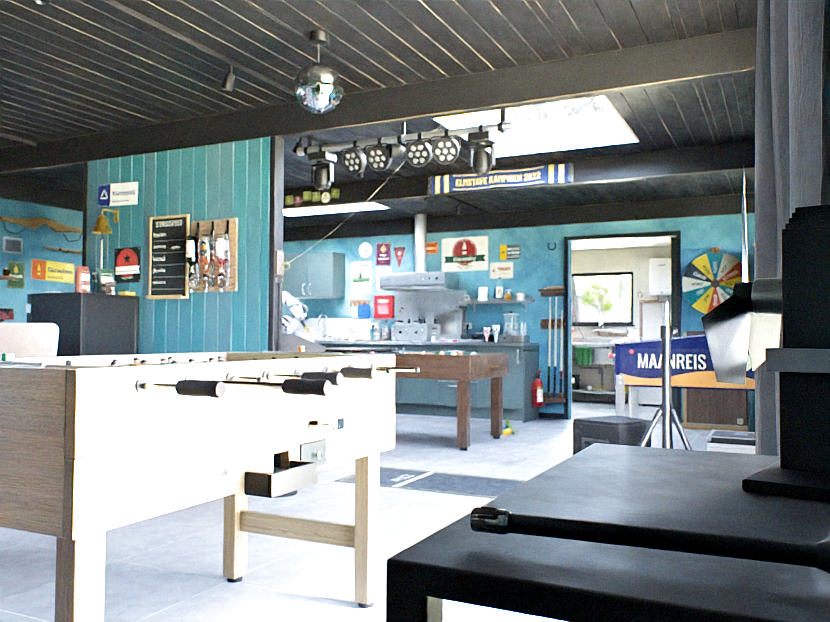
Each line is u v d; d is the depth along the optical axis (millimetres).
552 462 5812
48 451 1560
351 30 3767
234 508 2946
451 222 9473
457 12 3550
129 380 1653
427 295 9649
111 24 3722
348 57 4131
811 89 856
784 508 428
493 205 8781
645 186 7627
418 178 7127
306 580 2991
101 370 1586
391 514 4095
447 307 9113
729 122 5351
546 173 6564
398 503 4362
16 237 7474
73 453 1527
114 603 2733
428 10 3530
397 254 9856
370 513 2689
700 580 300
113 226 5614
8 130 5687
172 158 5371
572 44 3933
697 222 8220
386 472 5319
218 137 5199
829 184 764
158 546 3462
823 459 495
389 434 2737
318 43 3807
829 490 444
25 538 3594
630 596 281
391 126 5486
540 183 6580
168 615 2617
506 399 8532
